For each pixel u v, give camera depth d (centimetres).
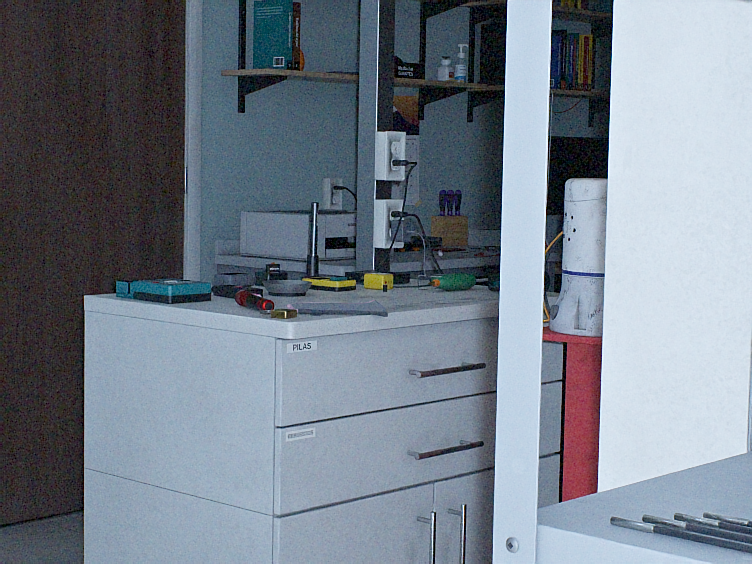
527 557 100.1
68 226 469.4
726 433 137.0
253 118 522.9
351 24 555.2
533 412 99.2
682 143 138.5
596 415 280.1
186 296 294.6
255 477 273.4
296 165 539.8
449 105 599.5
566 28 653.4
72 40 465.5
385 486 290.5
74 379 475.3
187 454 286.0
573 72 620.4
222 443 279.0
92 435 305.8
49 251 464.9
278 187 534.0
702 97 136.9
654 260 141.2
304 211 514.2
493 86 587.1
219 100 510.9
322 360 275.2
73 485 478.0
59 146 464.8
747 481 114.5
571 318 276.6
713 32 135.8
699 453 139.0
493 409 313.8
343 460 281.3
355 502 284.6
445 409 302.2
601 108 666.3
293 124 537.2
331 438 278.5
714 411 137.7
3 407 456.7
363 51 357.9
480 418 310.8
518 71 98.6
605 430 145.8
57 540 445.9
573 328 276.2
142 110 487.4
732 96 134.8
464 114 606.8
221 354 278.0
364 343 283.2
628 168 142.6
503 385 100.8
